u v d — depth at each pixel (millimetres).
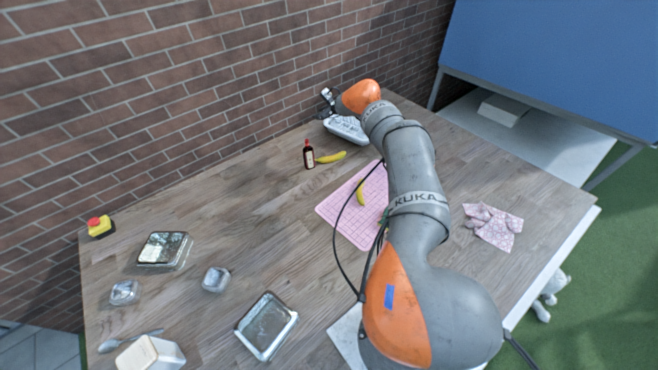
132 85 895
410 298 388
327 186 1145
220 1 910
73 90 804
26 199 896
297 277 875
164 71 931
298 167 1236
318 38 1259
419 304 378
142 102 946
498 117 2135
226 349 742
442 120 1433
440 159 1226
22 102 747
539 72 1419
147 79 913
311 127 1448
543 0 1256
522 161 1191
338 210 1051
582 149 1894
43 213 956
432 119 1444
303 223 1020
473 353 356
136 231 1032
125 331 785
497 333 369
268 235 991
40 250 1028
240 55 1070
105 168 1001
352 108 948
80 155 921
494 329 368
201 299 840
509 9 1381
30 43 689
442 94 2542
